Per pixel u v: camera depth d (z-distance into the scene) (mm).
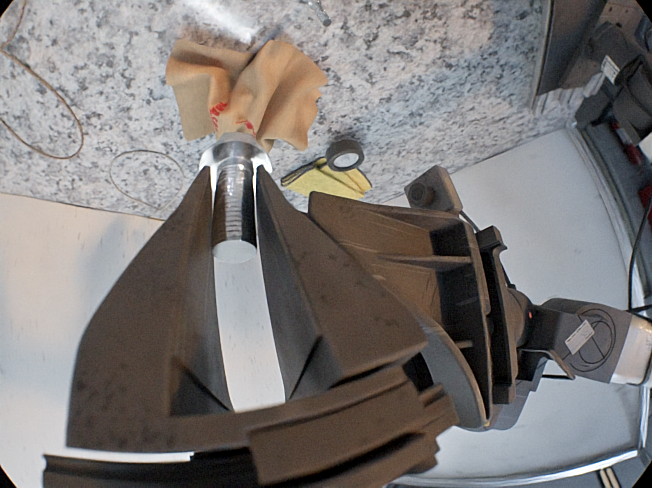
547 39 139
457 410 73
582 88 220
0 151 116
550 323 117
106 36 104
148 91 180
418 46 200
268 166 95
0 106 79
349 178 460
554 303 142
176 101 208
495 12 144
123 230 371
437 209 150
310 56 202
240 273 596
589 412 249
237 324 529
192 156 304
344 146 319
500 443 363
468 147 430
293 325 54
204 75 166
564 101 241
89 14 78
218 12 132
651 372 57
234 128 202
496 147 440
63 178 225
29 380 145
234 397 445
